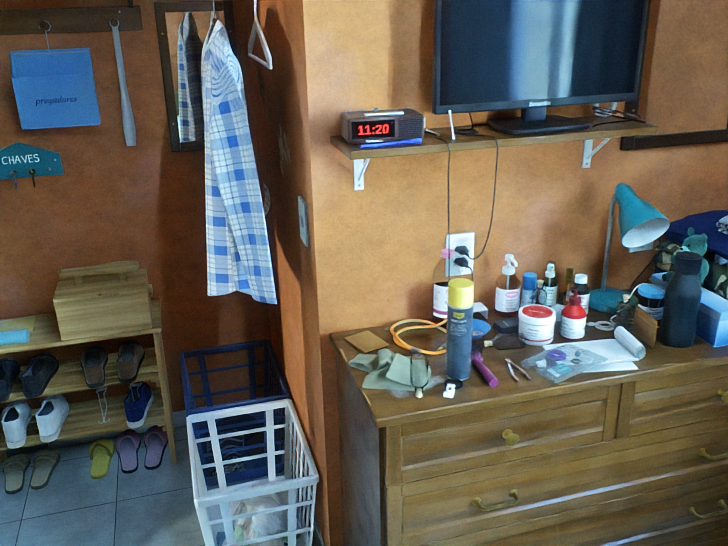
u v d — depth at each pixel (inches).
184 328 114.81
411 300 77.25
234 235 73.48
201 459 103.23
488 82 66.39
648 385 67.99
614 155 77.96
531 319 70.15
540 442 66.73
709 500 76.52
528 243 78.86
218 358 118.36
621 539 75.09
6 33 92.78
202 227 109.80
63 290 98.86
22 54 93.78
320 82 66.27
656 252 84.29
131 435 113.65
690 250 72.41
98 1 95.06
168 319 113.52
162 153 104.26
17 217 101.79
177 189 106.70
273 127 88.88
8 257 103.37
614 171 78.69
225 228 76.51
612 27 67.93
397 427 61.45
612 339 71.60
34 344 97.88
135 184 104.74
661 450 71.81
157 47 99.06
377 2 65.15
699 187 82.70
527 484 68.20
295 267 85.64
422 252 75.56
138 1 96.39
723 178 83.21
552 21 66.03
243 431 100.48
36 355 103.50
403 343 71.64
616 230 81.56
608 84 69.95
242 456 111.13
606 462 70.22
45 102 94.50
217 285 79.40
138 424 106.03
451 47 64.22
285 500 102.18
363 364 67.51
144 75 99.86
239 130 69.68
